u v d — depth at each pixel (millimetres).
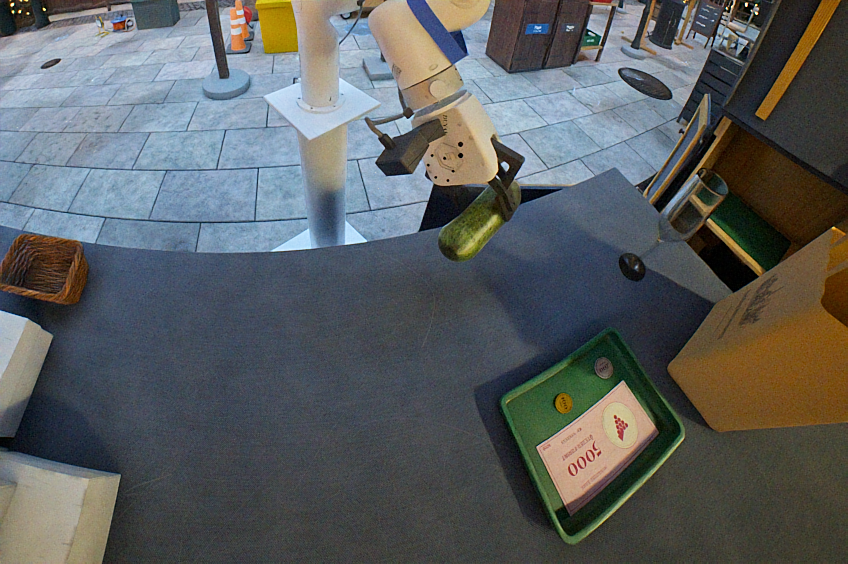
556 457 124
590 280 307
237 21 3066
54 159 1583
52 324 232
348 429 190
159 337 266
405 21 336
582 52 3155
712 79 1443
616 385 165
